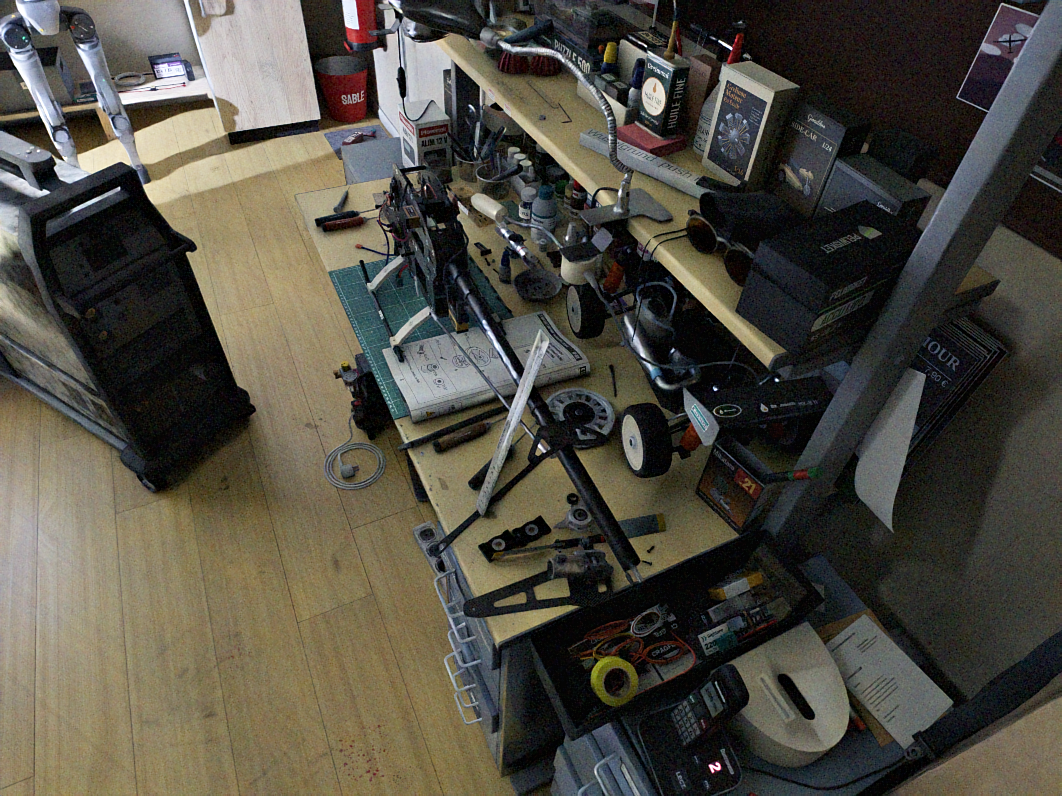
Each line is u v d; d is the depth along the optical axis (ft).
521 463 3.468
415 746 4.734
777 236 2.137
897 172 2.519
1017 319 2.813
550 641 2.832
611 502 3.326
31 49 8.291
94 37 8.602
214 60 9.689
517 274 4.463
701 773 2.540
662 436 3.117
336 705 4.899
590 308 3.817
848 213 2.264
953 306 2.504
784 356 2.181
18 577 5.454
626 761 2.747
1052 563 2.975
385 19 9.800
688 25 4.064
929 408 2.967
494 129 5.546
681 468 3.498
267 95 10.334
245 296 8.134
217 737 4.704
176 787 4.472
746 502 3.082
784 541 3.218
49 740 4.624
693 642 2.808
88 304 4.516
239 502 6.078
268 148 10.788
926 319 2.220
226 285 8.265
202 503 6.049
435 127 5.440
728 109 2.820
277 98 10.428
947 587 3.547
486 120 5.585
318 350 7.531
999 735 2.051
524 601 2.935
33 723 4.693
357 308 4.258
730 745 2.729
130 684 4.920
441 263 3.507
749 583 3.011
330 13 11.927
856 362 2.387
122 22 10.670
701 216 2.506
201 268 8.481
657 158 2.960
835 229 2.186
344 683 5.012
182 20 11.014
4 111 9.884
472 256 4.736
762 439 3.668
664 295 3.905
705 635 2.818
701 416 2.793
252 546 5.773
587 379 3.927
